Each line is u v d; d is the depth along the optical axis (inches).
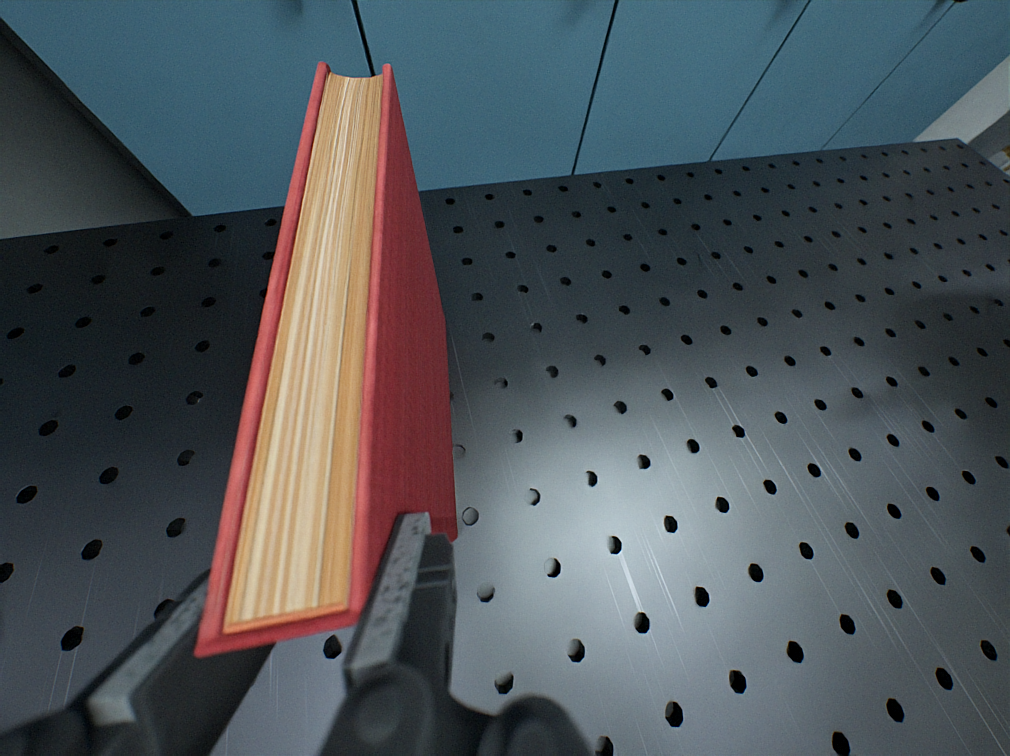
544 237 15.16
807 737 8.09
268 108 15.37
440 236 14.60
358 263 3.54
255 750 7.16
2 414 9.72
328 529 2.38
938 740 8.27
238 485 2.39
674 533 9.97
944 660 9.08
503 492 10.06
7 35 21.25
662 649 8.66
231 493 2.36
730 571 9.64
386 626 2.02
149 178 30.81
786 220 17.42
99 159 26.31
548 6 14.98
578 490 10.29
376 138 4.57
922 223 18.50
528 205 16.05
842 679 8.69
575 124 20.35
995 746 8.31
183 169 16.53
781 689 8.49
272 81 14.57
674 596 9.23
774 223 17.20
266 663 7.82
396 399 3.62
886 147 22.13
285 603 2.16
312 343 3.06
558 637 8.58
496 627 8.55
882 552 10.26
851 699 8.51
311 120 4.43
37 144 21.95
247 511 2.38
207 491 9.34
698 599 9.64
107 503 8.97
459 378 11.62
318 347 3.05
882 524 10.65
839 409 12.47
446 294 13.21
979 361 14.22
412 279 5.50
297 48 13.86
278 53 13.83
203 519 9.02
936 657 9.10
